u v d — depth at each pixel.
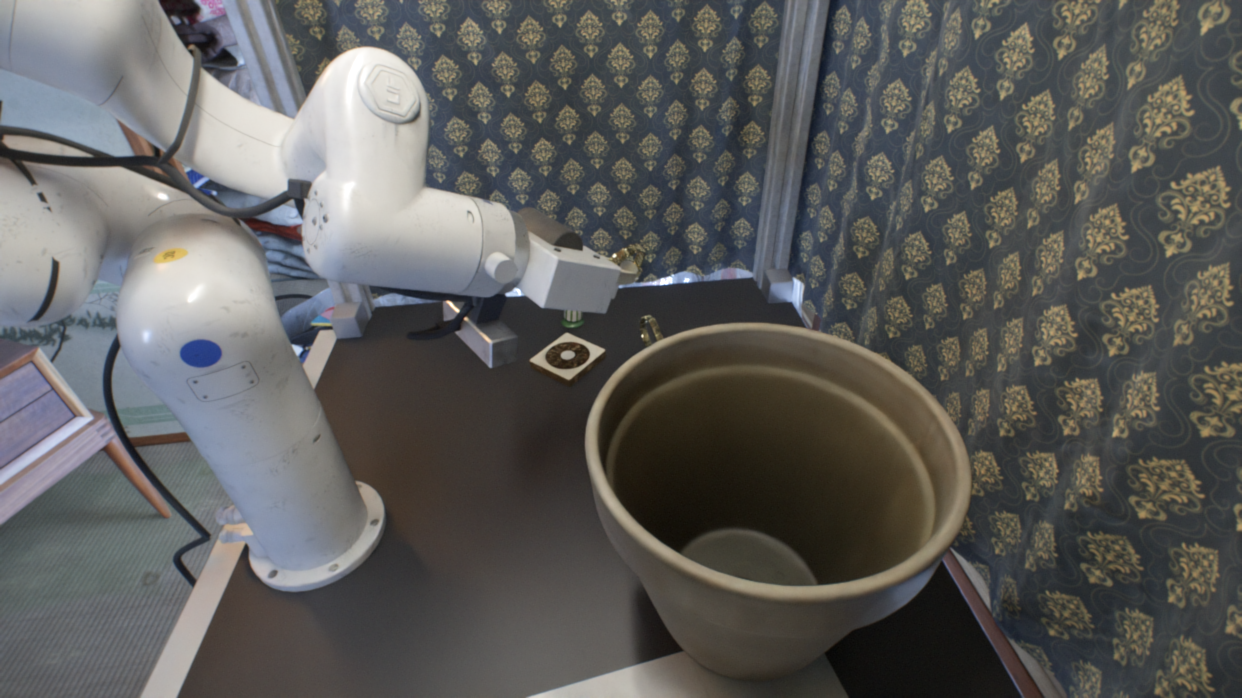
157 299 0.394
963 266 0.544
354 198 0.385
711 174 0.879
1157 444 0.362
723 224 0.943
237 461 0.479
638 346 0.841
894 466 0.461
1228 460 0.334
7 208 0.353
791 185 0.842
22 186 0.368
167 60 0.382
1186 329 0.338
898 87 0.604
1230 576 0.335
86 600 1.506
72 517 1.708
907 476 0.445
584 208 0.911
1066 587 0.447
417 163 0.417
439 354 0.841
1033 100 0.448
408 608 0.549
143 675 1.357
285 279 2.704
